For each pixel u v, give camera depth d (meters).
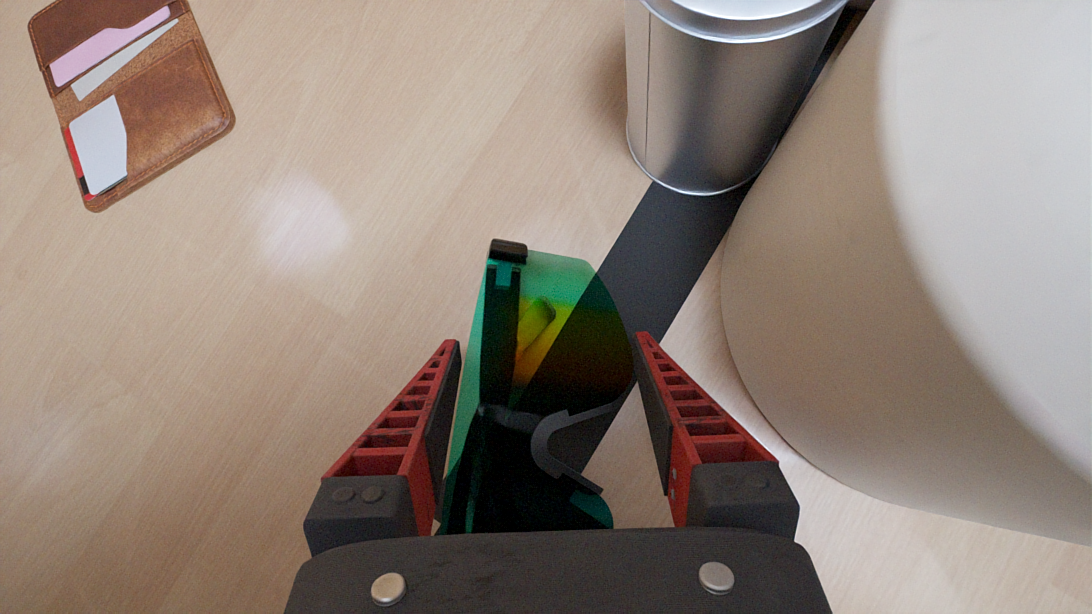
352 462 0.135
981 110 0.077
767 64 0.142
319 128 0.258
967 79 0.079
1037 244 0.073
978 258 0.078
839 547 0.197
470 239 0.237
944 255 0.081
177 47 0.272
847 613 0.193
